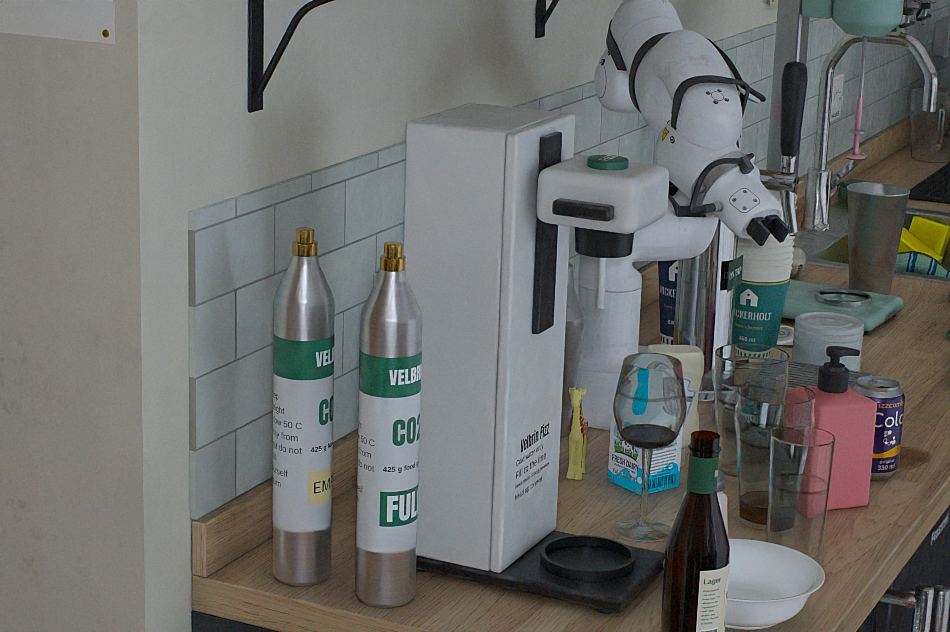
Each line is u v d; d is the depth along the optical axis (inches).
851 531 87.65
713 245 103.06
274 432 78.81
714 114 85.35
